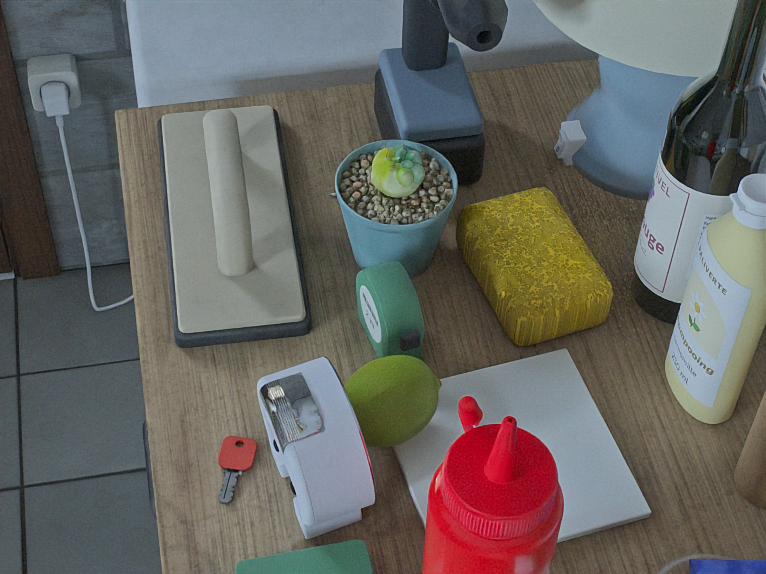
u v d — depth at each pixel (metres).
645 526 0.925
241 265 1.029
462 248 1.062
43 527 1.921
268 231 1.066
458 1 0.911
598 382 1.002
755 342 0.915
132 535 1.916
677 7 0.928
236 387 0.991
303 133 1.165
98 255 2.222
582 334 1.031
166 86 1.257
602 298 1.004
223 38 1.291
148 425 0.969
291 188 1.123
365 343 1.020
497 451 0.679
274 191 1.095
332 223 1.098
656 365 1.014
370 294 0.977
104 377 2.092
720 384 0.944
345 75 1.287
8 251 2.198
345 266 1.069
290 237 1.063
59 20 1.872
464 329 1.031
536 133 1.173
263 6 1.323
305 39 1.293
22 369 2.098
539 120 1.183
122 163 1.137
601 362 1.014
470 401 0.703
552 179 1.137
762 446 0.898
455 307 1.045
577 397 0.984
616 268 1.075
